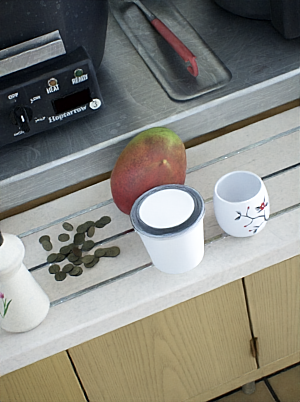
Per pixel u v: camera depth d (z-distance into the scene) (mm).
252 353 1734
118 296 1122
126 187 1149
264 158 1267
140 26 1483
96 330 1110
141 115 1297
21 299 1069
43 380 1569
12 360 1090
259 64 1336
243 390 1948
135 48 1437
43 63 1232
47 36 1194
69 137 1291
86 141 1276
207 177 1260
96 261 1174
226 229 1134
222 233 1167
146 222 1086
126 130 1277
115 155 1282
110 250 1178
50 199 1319
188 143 1346
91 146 1265
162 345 1625
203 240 1134
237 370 1757
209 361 1706
